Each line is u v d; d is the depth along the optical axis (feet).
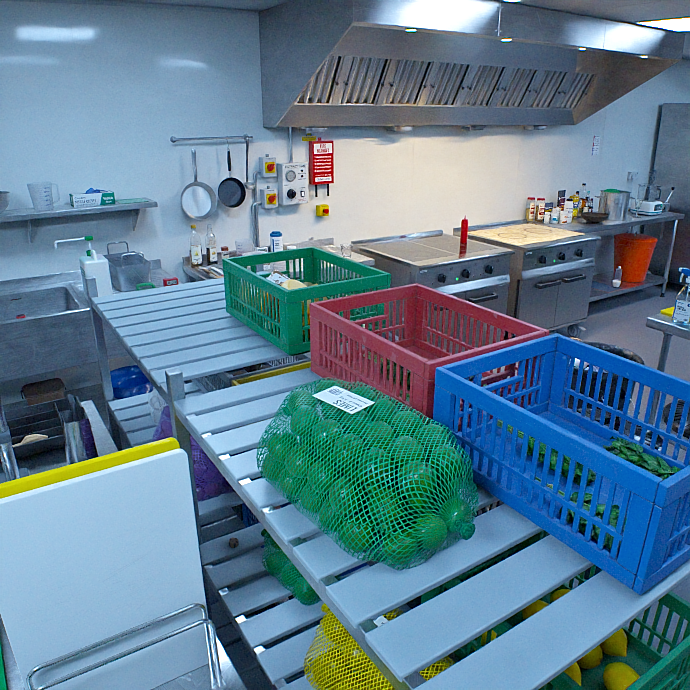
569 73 15.753
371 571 2.515
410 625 2.239
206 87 12.035
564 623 2.233
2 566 2.611
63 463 5.546
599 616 2.260
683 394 2.972
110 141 11.370
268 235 13.822
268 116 12.623
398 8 9.849
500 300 14.527
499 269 14.246
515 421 2.723
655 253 21.544
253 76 12.485
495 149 16.812
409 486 2.380
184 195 12.331
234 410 3.897
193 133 12.184
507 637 2.178
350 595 2.386
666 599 3.269
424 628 2.225
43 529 2.667
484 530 2.760
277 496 3.018
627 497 2.293
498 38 11.472
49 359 9.931
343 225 14.845
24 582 2.691
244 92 12.489
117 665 3.115
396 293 4.584
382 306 5.048
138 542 2.960
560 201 18.150
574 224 17.589
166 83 11.593
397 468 2.597
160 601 3.141
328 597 2.443
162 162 12.028
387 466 2.502
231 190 12.855
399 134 14.915
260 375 6.104
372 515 2.511
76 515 2.736
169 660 3.297
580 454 2.438
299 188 13.572
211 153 12.516
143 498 2.901
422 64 13.291
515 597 2.365
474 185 16.793
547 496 2.928
